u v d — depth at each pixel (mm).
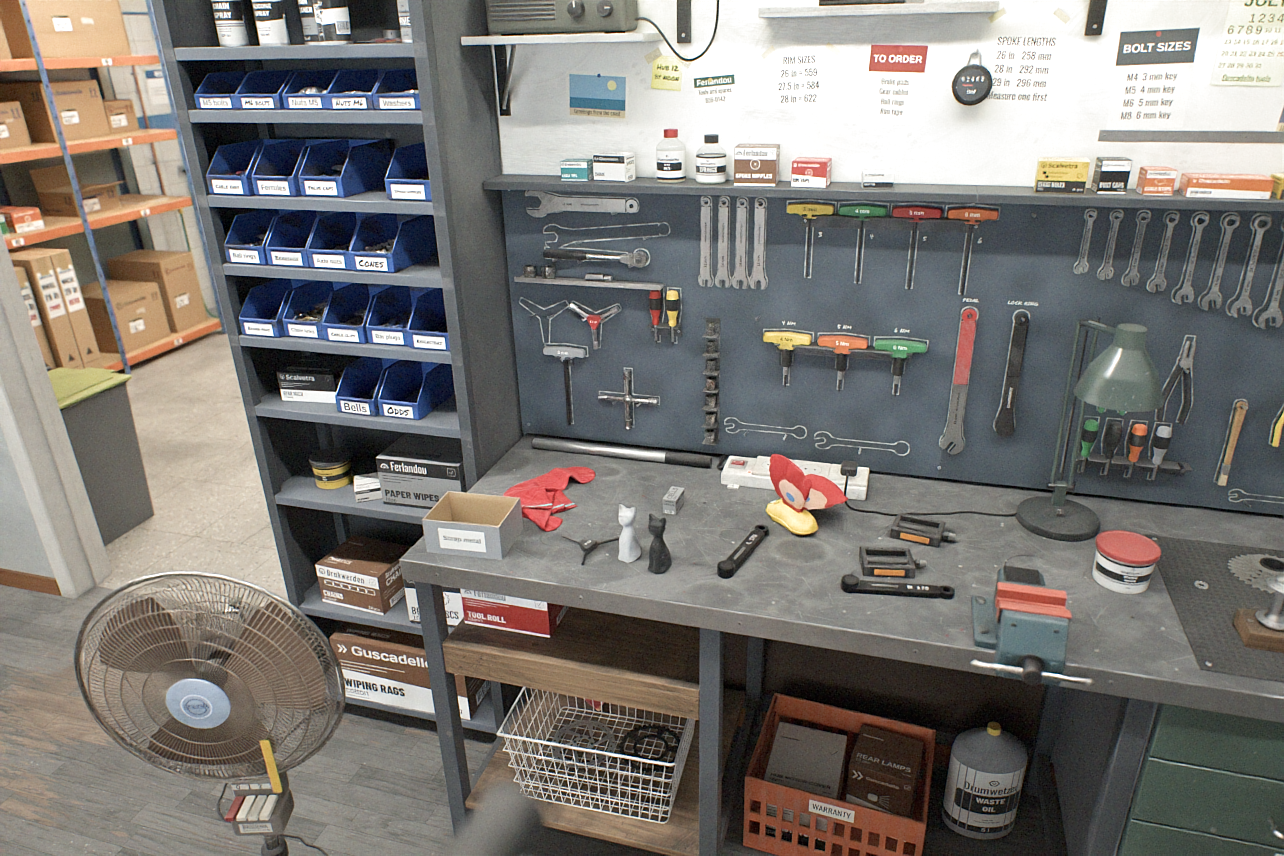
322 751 2390
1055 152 1653
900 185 1729
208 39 1911
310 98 1773
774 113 1767
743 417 2038
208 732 1551
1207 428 1758
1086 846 1588
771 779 2050
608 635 1838
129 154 5634
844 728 2210
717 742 1712
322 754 2380
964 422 1894
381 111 1721
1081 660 1405
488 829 408
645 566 1678
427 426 1998
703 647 1627
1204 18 1507
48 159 5118
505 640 1830
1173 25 1523
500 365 2077
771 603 1562
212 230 1946
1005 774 2001
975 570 1644
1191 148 1589
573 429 2183
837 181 1786
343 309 2049
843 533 1774
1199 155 1590
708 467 2046
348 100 1741
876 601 1561
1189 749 1414
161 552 3344
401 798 2237
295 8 1959
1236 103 1543
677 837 1909
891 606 1547
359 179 1892
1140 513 1824
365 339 1969
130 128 5226
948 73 1651
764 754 2193
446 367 2116
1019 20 1584
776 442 2040
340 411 2073
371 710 2533
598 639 1827
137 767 2350
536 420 2203
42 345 4448
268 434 2180
